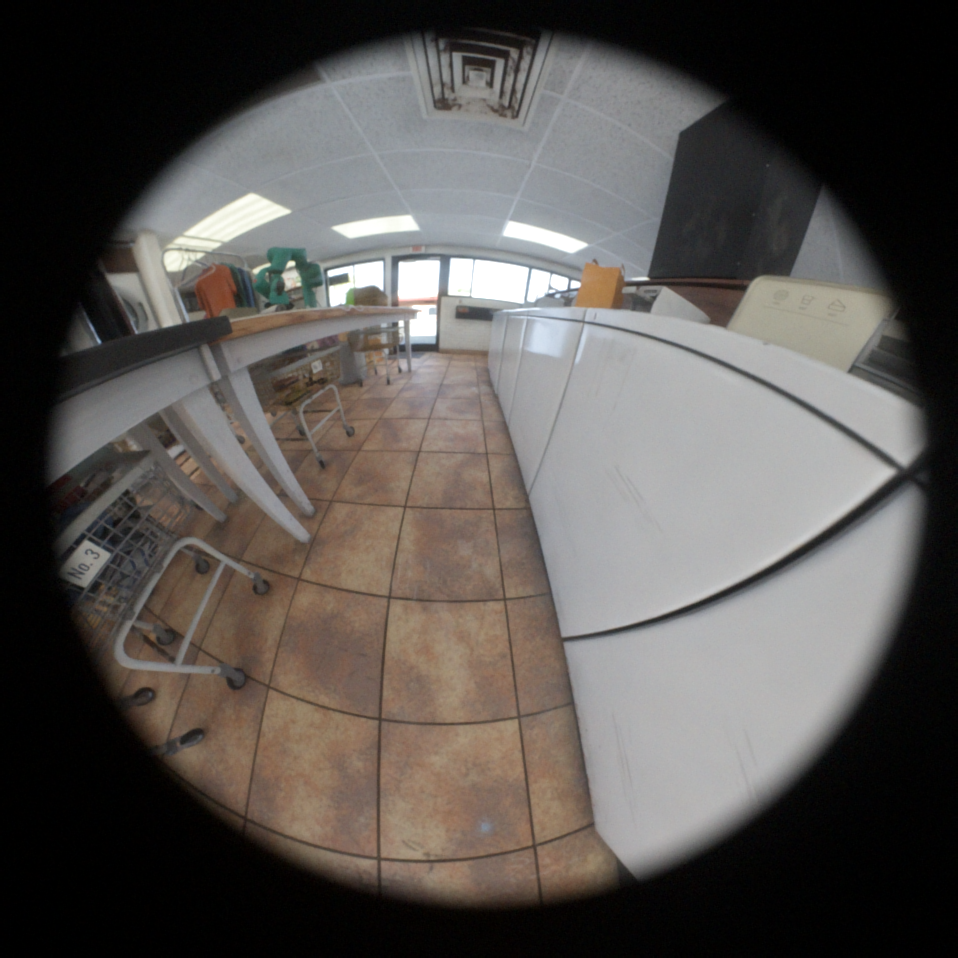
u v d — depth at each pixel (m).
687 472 0.224
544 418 0.835
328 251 1.694
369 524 0.829
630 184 0.438
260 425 0.456
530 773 0.195
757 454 0.115
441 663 0.465
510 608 0.643
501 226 1.555
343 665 0.381
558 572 0.635
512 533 0.901
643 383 0.308
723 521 0.156
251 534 0.602
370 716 0.282
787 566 0.070
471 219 1.416
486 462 1.257
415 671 0.429
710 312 0.401
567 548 0.598
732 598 0.119
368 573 0.661
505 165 0.547
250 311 0.382
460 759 0.227
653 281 0.608
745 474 0.131
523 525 0.940
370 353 3.011
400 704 0.335
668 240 0.412
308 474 0.981
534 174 0.604
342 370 2.199
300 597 0.501
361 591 0.600
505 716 0.343
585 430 0.533
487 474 1.178
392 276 2.548
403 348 3.717
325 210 0.762
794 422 0.070
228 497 0.642
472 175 0.669
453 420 1.605
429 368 2.760
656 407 0.283
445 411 1.712
